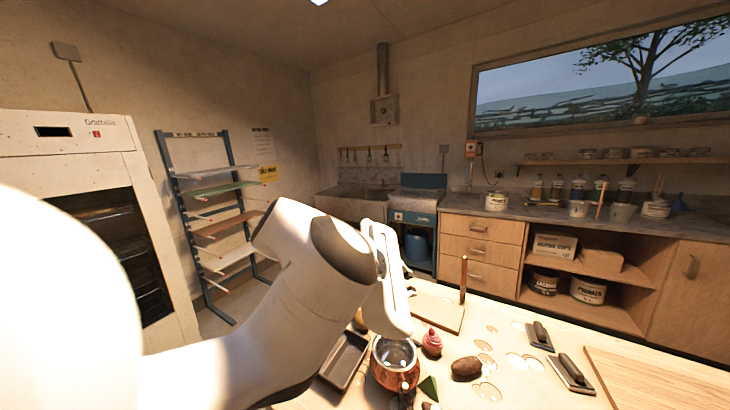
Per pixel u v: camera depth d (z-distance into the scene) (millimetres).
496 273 1942
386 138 2816
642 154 1664
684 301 1419
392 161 2851
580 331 784
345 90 2964
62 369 52
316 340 205
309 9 1742
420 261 2597
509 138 2116
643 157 1665
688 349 1467
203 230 1921
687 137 1629
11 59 1325
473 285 2079
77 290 59
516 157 2148
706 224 1413
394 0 1720
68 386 53
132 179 1313
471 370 652
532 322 825
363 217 2588
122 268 1723
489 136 2315
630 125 1755
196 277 2184
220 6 1644
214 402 150
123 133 1291
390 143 2803
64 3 1457
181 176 1752
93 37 1554
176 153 1965
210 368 164
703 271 1350
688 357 1527
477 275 2035
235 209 2448
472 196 2266
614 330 1682
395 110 2538
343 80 2943
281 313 207
